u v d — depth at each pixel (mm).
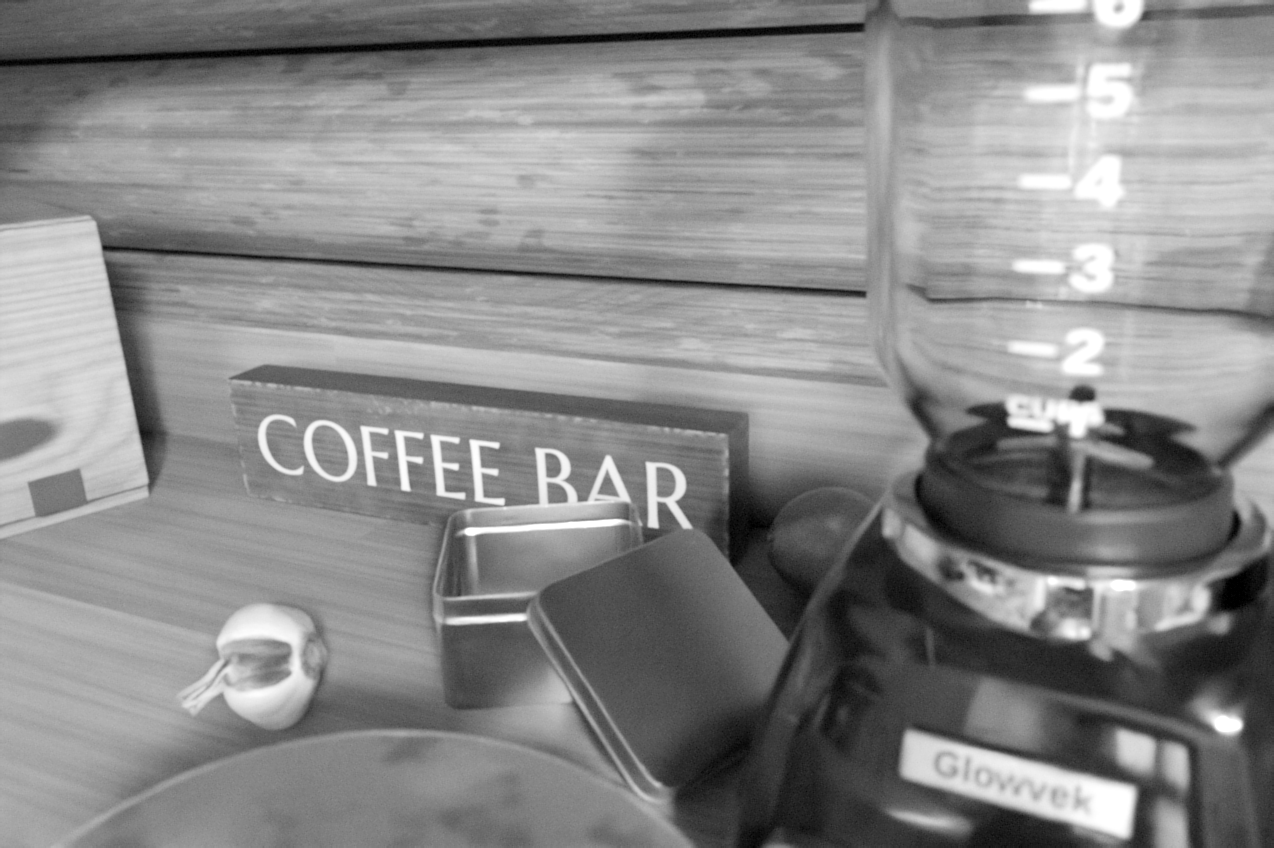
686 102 629
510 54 686
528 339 734
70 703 510
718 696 455
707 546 509
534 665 488
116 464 718
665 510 613
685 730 438
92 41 826
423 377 745
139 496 747
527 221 698
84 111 838
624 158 650
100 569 647
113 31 809
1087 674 280
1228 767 265
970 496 309
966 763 286
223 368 825
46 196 886
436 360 735
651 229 664
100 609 599
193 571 640
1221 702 267
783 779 320
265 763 305
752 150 615
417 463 676
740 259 653
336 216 764
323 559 649
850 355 643
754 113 612
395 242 758
